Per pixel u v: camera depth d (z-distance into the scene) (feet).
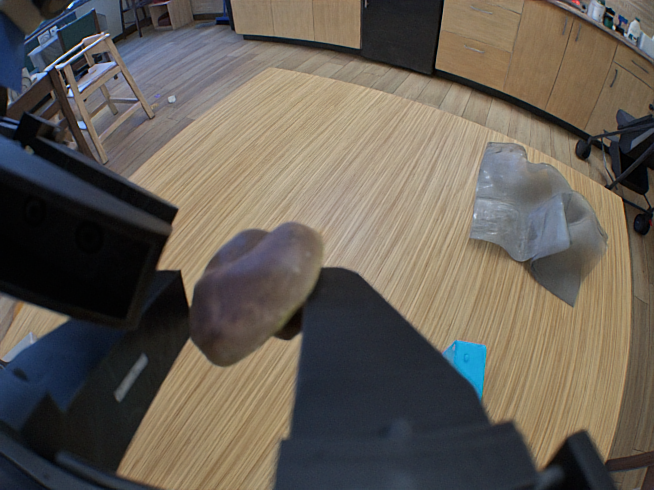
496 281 1.156
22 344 0.960
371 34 6.629
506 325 1.052
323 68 7.173
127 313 0.207
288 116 1.788
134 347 0.249
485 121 5.877
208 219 1.373
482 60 5.766
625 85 3.907
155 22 10.815
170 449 0.839
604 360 0.911
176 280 0.347
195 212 1.399
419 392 0.178
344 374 0.198
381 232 1.304
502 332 1.038
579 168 5.147
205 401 0.943
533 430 0.819
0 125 0.218
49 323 1.079
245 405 0.940
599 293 1.082
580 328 1.007
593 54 4.001
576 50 4.218
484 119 5.919
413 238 1.283
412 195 1.413
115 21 10.741
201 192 1.468
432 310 1.107
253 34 8.184
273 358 1.031
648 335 3.077
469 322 1.071
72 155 0.315
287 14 7.185
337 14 6.615
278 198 1.424
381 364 0.205
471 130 1.699
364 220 1.340
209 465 0.818
